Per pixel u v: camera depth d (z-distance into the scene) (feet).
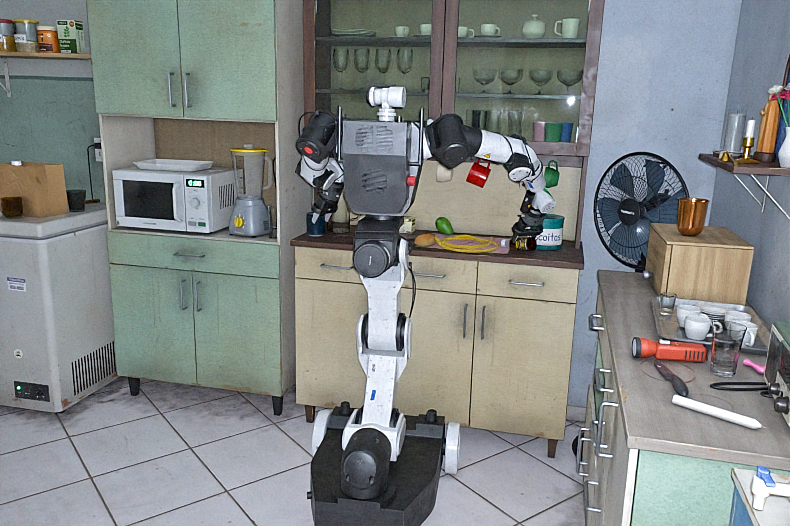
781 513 3.319
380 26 9.634
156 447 9.225
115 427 9.747
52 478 8.457
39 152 11.524
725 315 5.840
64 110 11.227
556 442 9.127
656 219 8.133
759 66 7.481
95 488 8.260
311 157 7.290
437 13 8.476
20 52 10.280
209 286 9.795
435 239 9.017
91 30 9.312
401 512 7.019
